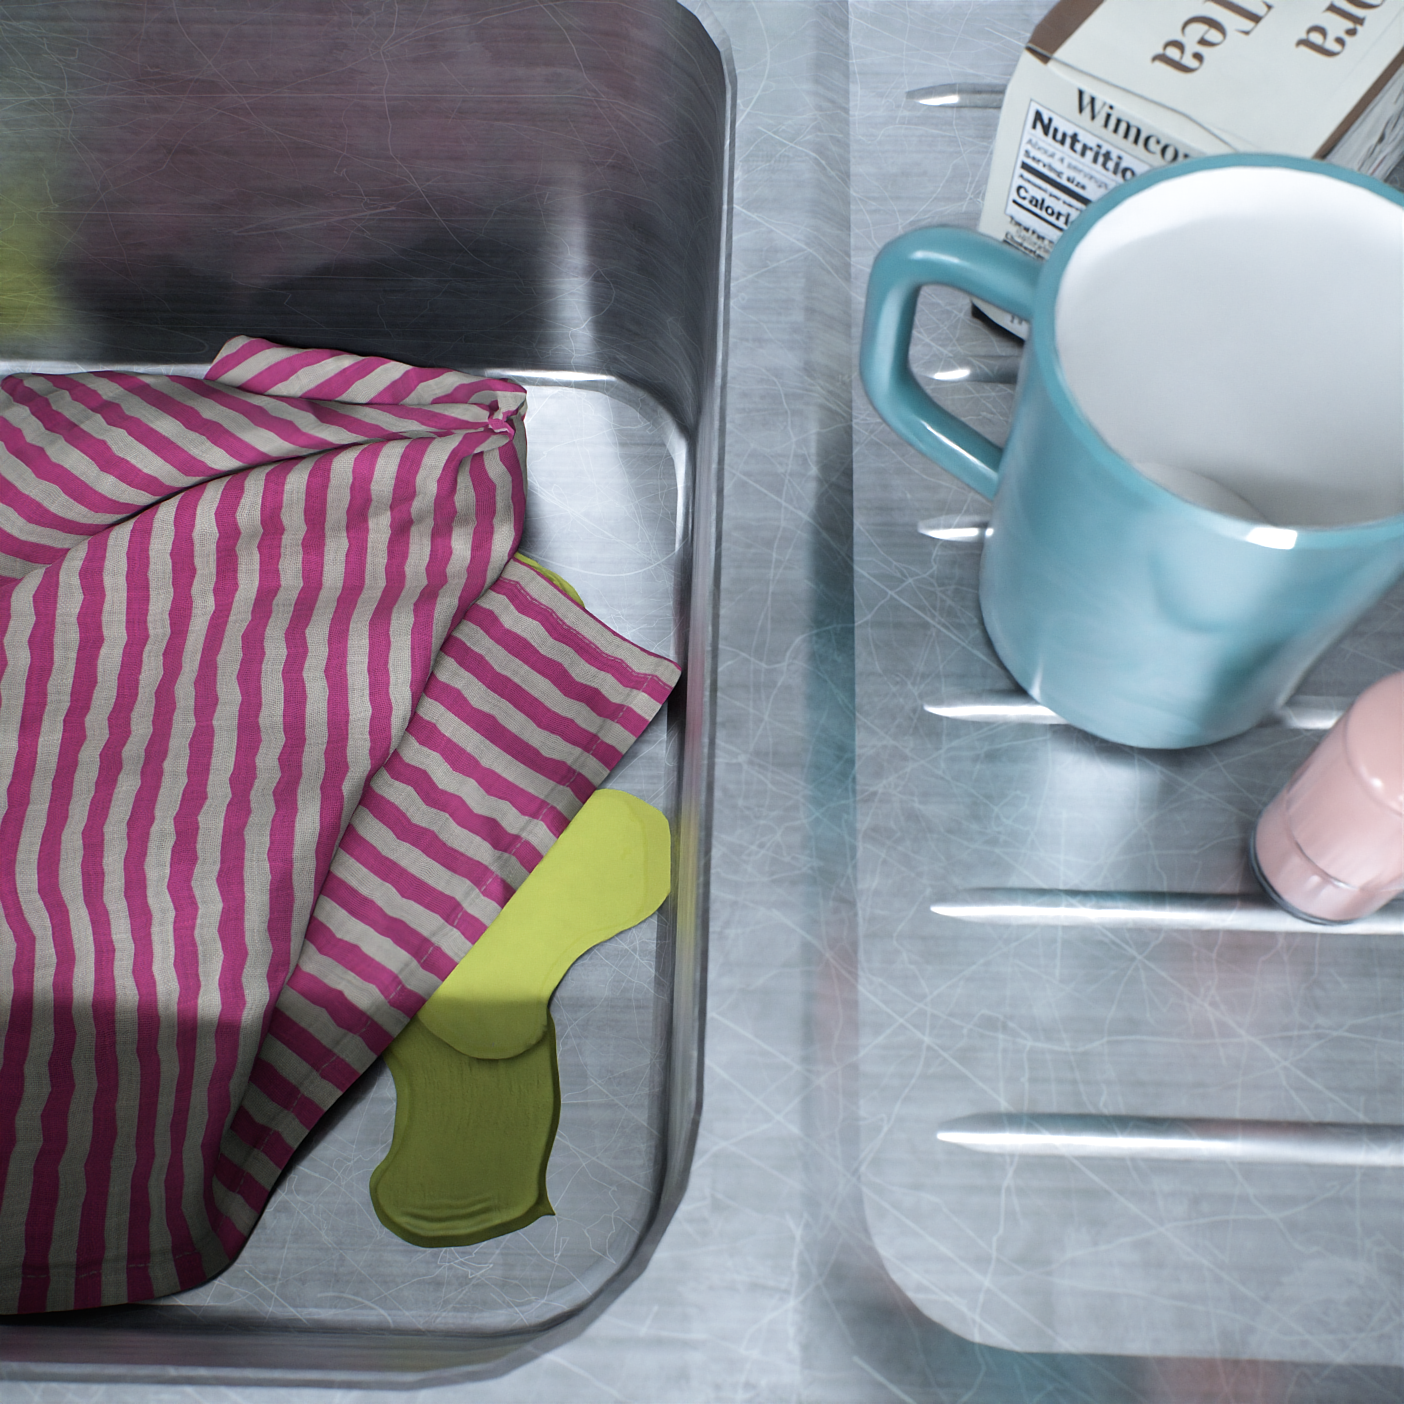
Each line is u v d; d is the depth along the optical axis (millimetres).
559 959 468
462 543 524
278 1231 438
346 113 468
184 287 536
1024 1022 295
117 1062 448
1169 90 295
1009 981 299
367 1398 262
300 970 464
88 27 444
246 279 531
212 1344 347
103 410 509
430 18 437
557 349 558
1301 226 275
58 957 460
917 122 398
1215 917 302
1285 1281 275
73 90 464
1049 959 301
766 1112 282
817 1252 272
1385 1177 282
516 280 528
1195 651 270
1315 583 244
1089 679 295
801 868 303
